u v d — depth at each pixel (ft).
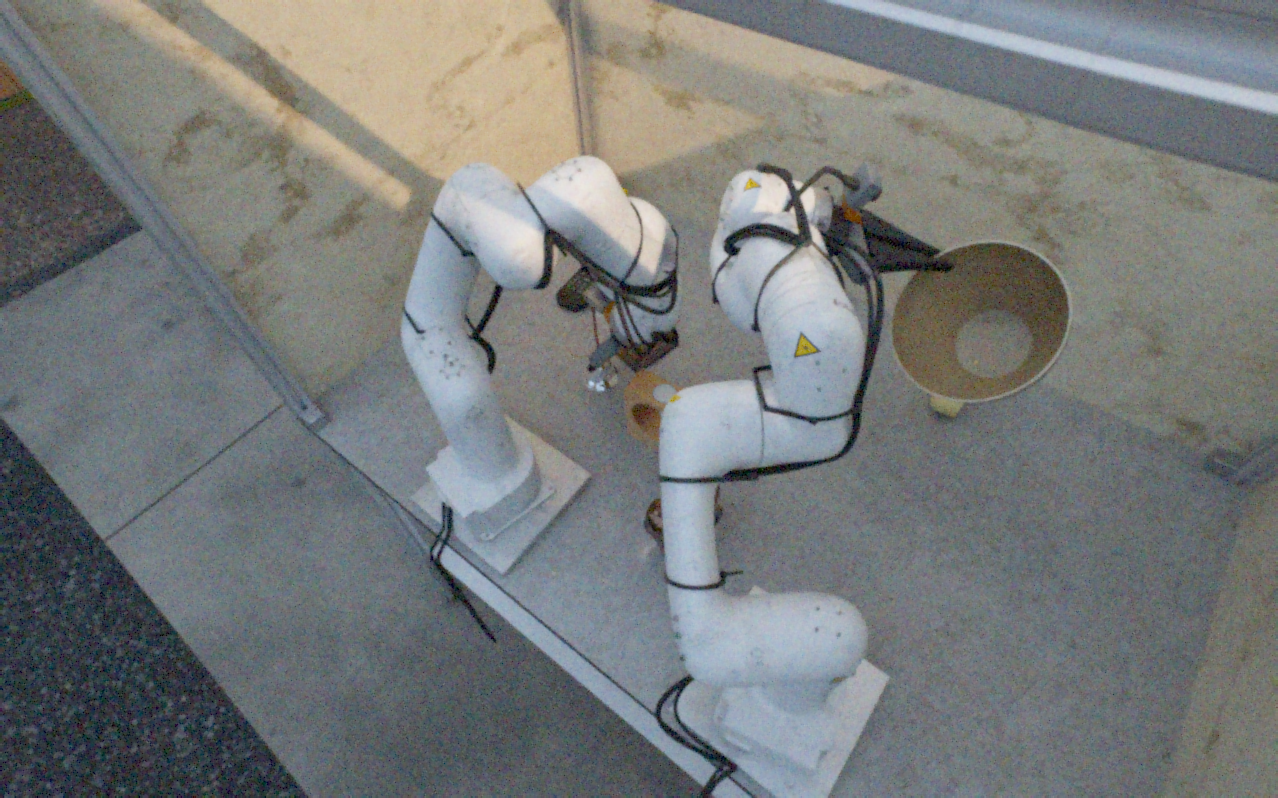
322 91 2.877
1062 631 2.782
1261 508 2.934
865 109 3.126
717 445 1.891
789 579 2.969
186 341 8.015
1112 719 2.585
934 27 0.369
